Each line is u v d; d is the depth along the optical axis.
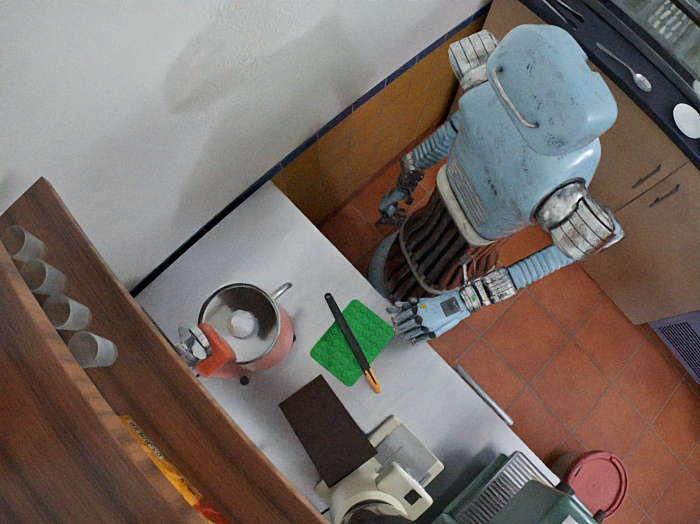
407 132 2.162
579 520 0.735
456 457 1.230
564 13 1.358
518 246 2.320
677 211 1.502
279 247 1.354
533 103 0.621
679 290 1.760
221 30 0.809
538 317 2.238
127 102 0.774
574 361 2.191
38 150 0.689
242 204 1.381
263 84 1.051
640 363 2.194
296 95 1.199
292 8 0.903
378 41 1.280
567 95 0.581
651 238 1.715
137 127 0.845
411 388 1.272
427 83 1.837
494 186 0.874
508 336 2.213
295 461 1.218
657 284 1.864
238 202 1.427
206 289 1.319
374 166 2.200
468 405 1.264
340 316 1.279
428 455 1.190
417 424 1.249
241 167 1.283
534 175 0.762
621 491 1.799
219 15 0.774
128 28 0.648
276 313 1.064
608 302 2.265
